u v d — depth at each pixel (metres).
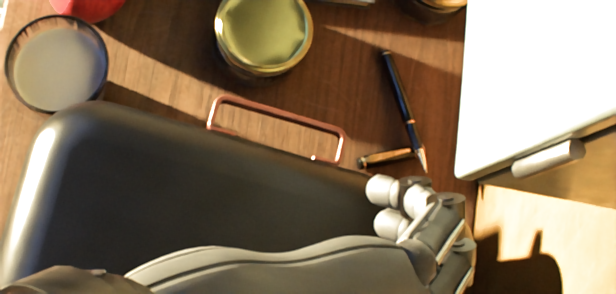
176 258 0.174
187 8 0.680
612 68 0.254
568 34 0.291
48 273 0.153
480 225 0.682
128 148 0.479
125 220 0.473
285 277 0.175
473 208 0.697
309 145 0.680
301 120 0.532
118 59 0.664
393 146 0.693
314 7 0.700
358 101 0.693
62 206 0.468
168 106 0.665
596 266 0.480
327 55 0.695
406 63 0.706
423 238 0.203
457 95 0.710
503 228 0.633
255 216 0.486
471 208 0.696
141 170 0.479
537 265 0.563
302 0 0.697
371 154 0.677
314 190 0.495
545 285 0.545
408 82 0.704
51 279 0.149
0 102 0.642
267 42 0.627
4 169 0.635
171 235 0.476
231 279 0.169
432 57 0.711
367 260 0.185
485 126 0.364
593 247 0.488
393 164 0.690
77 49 0.576
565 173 0.347
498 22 0.364
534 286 0.562
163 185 0.480
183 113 0.666
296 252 0.185
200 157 0.486
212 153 0.489
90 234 0.468
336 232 0.493
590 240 0.493
